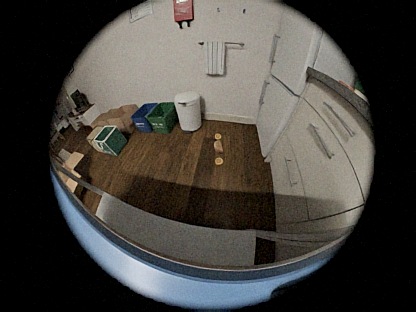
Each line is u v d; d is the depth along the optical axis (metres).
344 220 0.136
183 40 0.696
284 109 0.620
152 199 0.776
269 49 0.655
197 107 1.079
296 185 0.473
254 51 0.708
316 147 0.363
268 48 0.650
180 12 0.441
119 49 0.675
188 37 0.672
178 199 0.793
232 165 0.996
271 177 0.904
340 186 0.201
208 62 0.823
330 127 0.278
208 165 0.998
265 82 0.862
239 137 1.229
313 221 0.277
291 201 0.481
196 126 1.244
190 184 0.879
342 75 0.261
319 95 0.322
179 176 0.924
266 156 1.056
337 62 0.227
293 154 0.551
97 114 1.475
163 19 0.499
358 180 0.134
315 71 0.282
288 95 0.557
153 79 1.049
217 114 1.362
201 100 1.243
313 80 0.341
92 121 1.383
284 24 0.368
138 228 0.448
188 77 1.021
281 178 0.650
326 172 0.285
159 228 0.468
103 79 0.971
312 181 0.359
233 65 0.861
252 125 1.375
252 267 0.058
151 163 1.003
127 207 0.519
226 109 1.296
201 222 0.684
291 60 0.449
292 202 0.469
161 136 1.249
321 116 0.328
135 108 1.292
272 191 0.818
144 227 0.458
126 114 1.149
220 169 0.971
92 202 0.649
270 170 0.951
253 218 0.689
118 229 0.415
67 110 1.794
